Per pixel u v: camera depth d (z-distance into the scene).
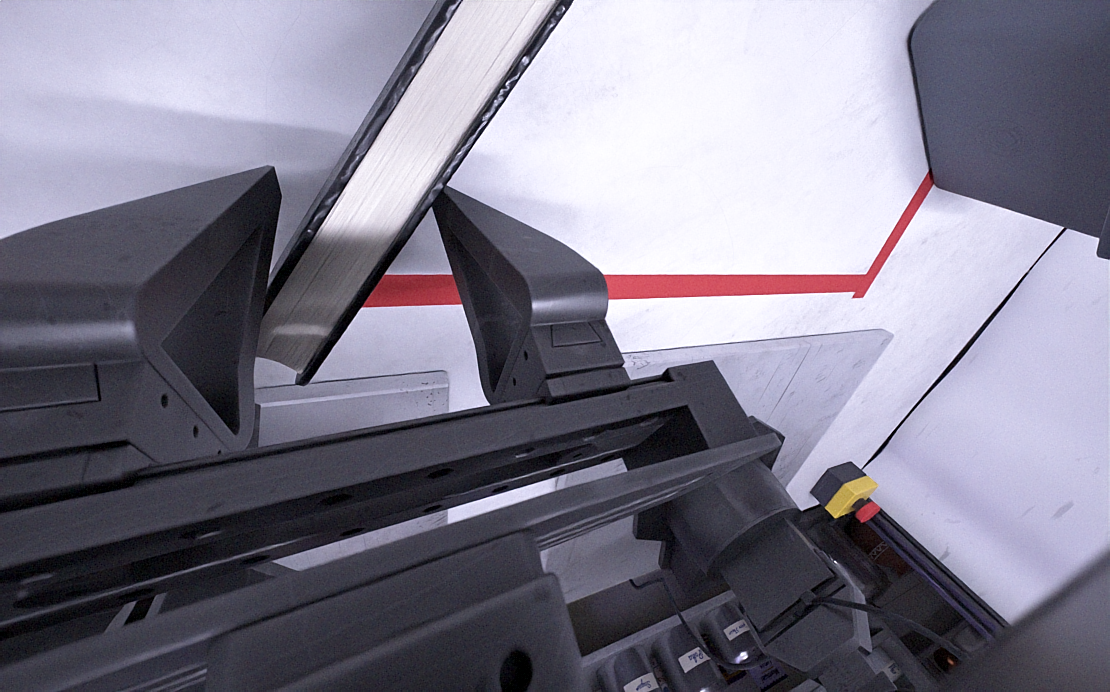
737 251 0.298
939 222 0.385
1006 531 0.586
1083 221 0.260
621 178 0.228
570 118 0.199
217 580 0.087
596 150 0.213
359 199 0.104
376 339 0.224
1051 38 0.193
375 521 0.075
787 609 0.353
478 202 0.115
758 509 0.376
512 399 0.096
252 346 0.092
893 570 2.029
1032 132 0.239
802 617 0.340
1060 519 0.532
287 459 0.054
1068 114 0.216
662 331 0.315
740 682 1.497
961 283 0.479
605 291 0.087
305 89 0.155
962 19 0.223
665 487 0.066
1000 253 0.475
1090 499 0.510
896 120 0.288
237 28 0.139
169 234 0.065
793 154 0.268
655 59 0.199
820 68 0.239
